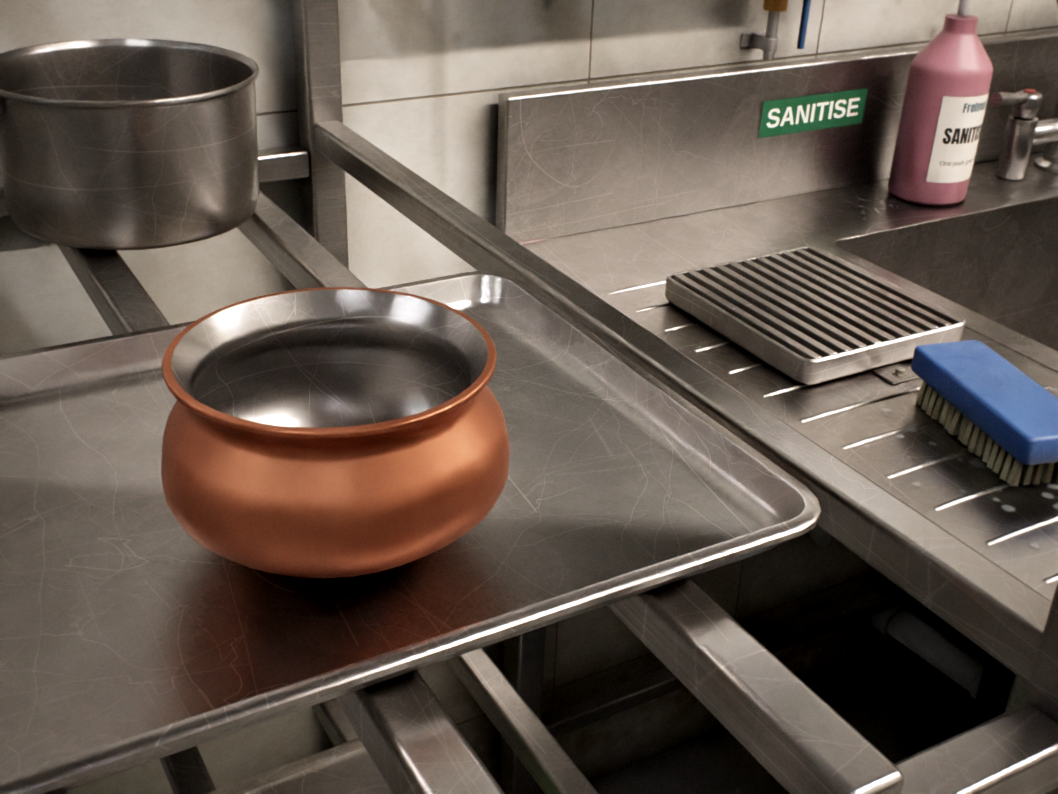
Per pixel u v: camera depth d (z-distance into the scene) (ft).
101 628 1.489
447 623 1.518
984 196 4.653
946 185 4.474
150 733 1.253
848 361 3.217
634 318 3.556
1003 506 2.729
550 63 3.935
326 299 1.740
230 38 3.395
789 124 4.420
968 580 1.647
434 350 1.740
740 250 4.075
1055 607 1.501
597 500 1.777
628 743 5.707
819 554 5.821
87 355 2.034
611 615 5.256
